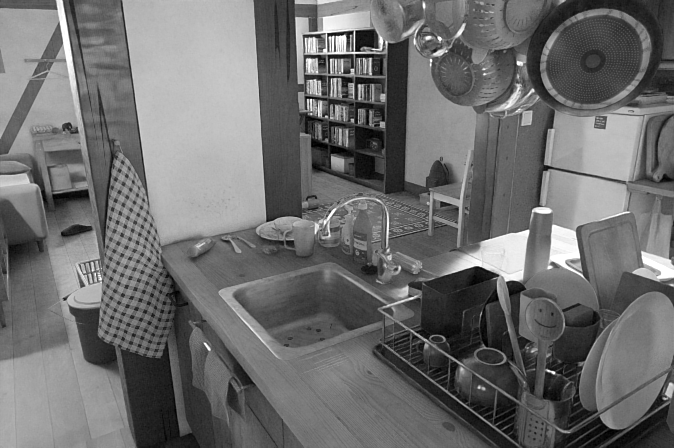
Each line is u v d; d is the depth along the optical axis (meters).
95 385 2.604
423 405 1.060
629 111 2.603
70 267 4.075
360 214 1.736
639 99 2.745
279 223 2.103
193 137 1.935
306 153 5.513
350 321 1.679
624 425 0.936
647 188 2.585
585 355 1.004
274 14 1.980
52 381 2.640
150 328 1.929
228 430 1.615
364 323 1.609
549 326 0.804
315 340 1.644
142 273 1.887
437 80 1.507
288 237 2.023
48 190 5.506
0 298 3.063
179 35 1.815
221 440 1.721
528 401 0.871
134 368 2.048
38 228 4.292
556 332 0.795
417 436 0.974
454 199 4.331
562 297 1.197
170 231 1.982
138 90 1.789
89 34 1.666
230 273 1.715
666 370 0.963
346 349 1.264
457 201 4.305
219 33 1.887
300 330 1.704
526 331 1.089
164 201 1.939
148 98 1.814
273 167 2.148
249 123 2.040
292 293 1.703
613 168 2.726
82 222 5.187
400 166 6.110
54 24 5.594
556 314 0.786
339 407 1.057
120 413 2.397
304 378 1.153
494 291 1.139
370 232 1.739
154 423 2.160
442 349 1.120
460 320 1.242
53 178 5.594
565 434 0.880
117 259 1.827
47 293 3.629
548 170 3.069
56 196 6.041
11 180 4.814
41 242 4.374
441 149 5.566
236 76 1.963
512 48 1.404
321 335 1.672
